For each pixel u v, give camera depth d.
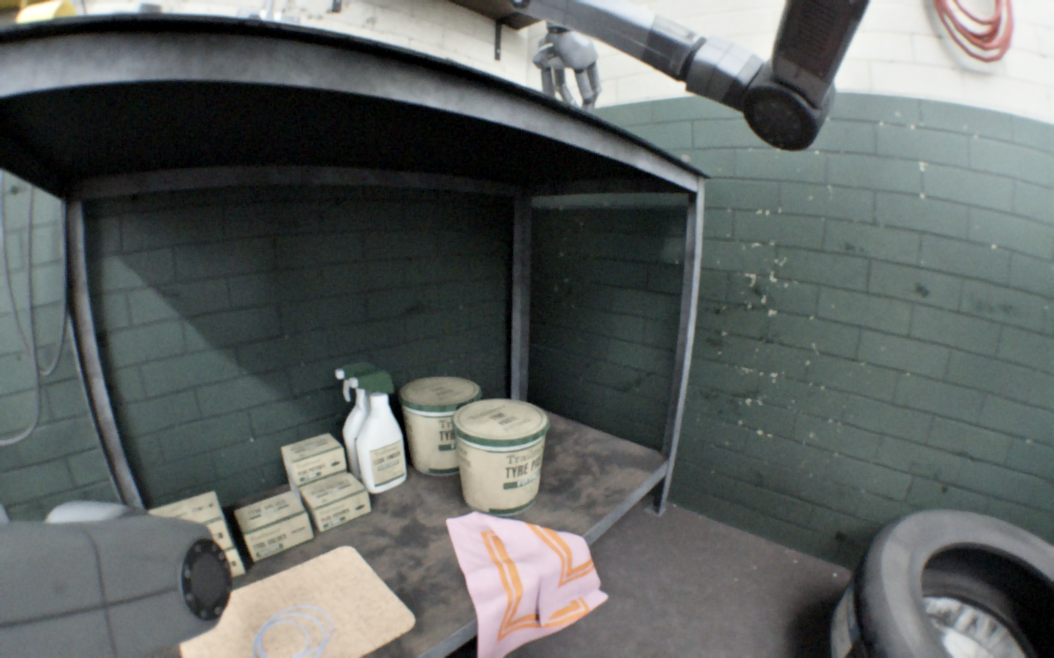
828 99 0.351
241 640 0.441
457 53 0.995
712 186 0.894
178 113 0.320
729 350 0.948
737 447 0.969
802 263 0.783
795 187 0.755
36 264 0.408
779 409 0.877
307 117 0.441
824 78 0.297
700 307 0.983
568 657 0.653
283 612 0.514
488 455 0.769
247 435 0.814
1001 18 0.262
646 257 1.062
